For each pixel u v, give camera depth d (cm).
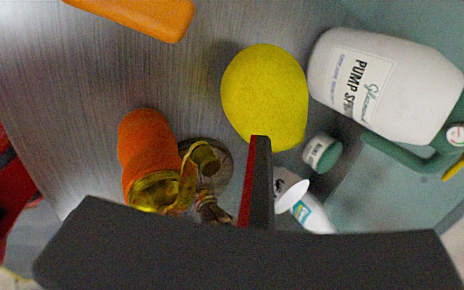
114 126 15.9
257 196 5.3
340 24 23.6
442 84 11.3
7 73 8.3
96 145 15.8
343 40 19.1
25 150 11.6
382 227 34.4
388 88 15.1
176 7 9.1
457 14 16.1
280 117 13.8
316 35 22.5
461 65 17.9
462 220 19.6
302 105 14.3
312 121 34.7
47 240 102.8
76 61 11.1
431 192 25.0
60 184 15.3
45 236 100.2
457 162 13.8
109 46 12.0
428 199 25.5
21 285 105.8
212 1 14.0
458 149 11.6
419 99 12.9
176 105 18.4
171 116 18.8
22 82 9.3
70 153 14.5
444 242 22.1
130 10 8.0
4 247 21.7
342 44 19.1
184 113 19.4
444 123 11.9
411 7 22.2
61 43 9.8
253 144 8.2
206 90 19.2
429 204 25.3
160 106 17.5
